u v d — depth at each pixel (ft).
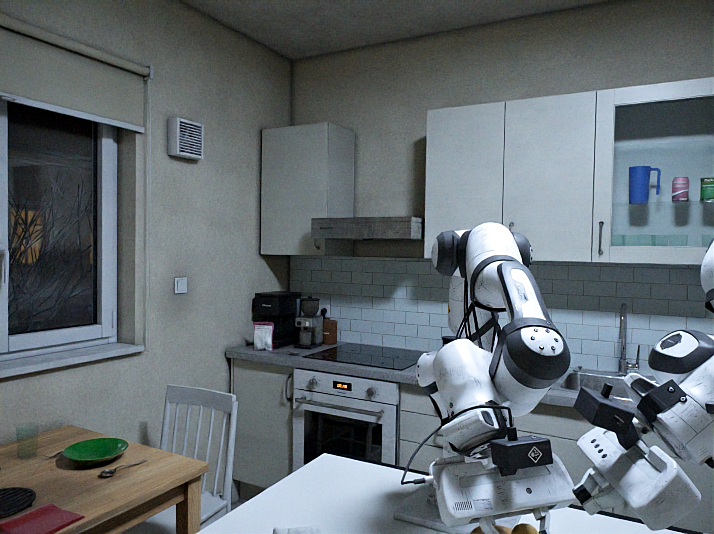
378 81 10.906
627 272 8.780
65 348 7.936
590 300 9.056
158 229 8.845
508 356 2.714
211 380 10.017
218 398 7.666
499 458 2.393
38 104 6.989
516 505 2.476
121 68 8.098
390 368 8.863
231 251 10.390
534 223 8.451
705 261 2.982
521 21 9.537
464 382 2.799
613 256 7.922
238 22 9.931
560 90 9.247
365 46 11.008
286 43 10.914
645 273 8.657
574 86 9.139
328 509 4.503
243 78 10.547
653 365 2.596
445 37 10.213
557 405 7.525
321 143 10.312
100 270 8.365
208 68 9.721
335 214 10.606
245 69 10.591
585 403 2.358
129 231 8.522
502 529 2.987
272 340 10.655
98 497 5.336
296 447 9.513
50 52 7.135
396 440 8.798
